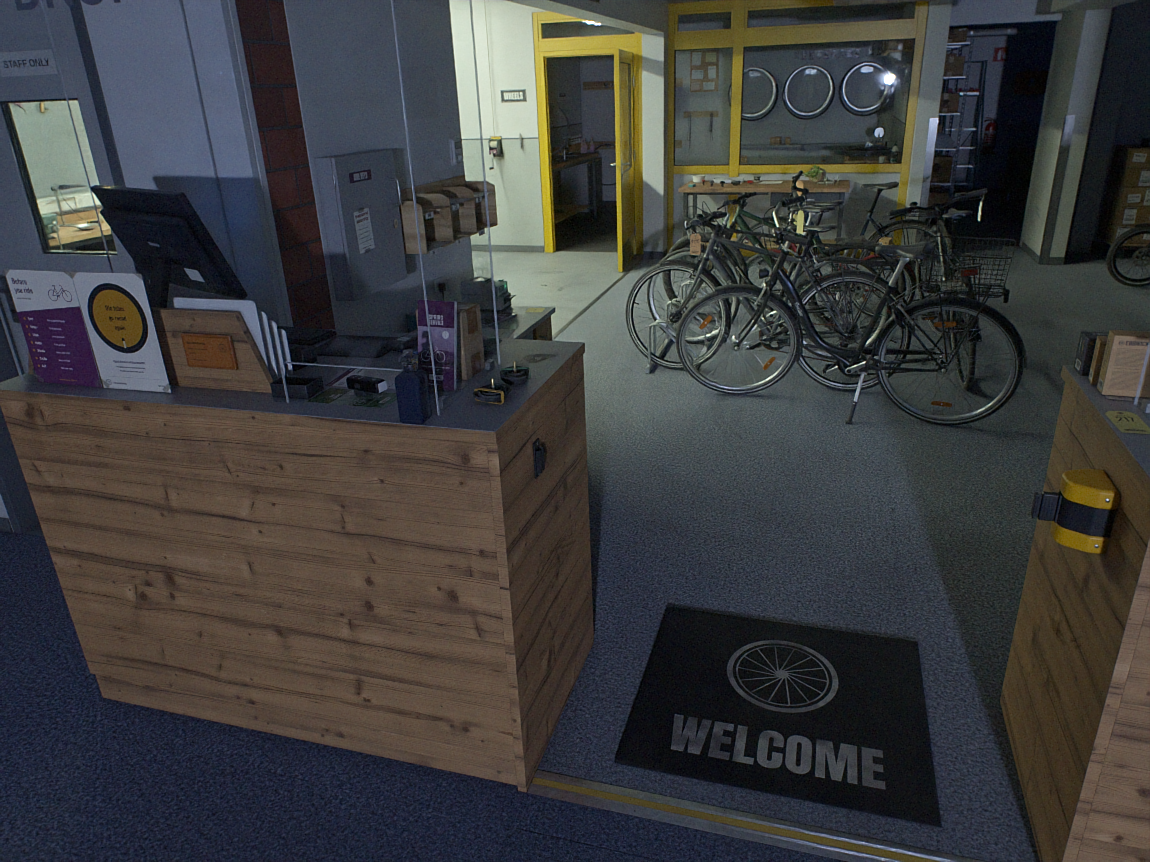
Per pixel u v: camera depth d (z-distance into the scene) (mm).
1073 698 1754
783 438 4205
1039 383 4830
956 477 3728
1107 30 7018
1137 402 1734
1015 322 6044
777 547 3216
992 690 2426
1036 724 2004
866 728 2293
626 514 3508
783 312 4441
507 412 1817
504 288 3798
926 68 7503
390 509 1898
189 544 2135
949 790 2090
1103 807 1666
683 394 4859
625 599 2922
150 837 2038
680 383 5042
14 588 3125
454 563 1905
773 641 2665
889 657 2572
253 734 2359
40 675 2638
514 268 8545
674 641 2682
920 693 2413
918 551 3154
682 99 12033
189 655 2309
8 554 3367
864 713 2347
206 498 2053
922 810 2027
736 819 2024
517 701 2013
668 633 2721
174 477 2057
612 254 9091
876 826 1997
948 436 4159
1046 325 5944
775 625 2741
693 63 11785
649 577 3049
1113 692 1561
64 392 2049
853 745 2236
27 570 3245
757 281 7596
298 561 2046
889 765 2166
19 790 2194
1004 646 2611
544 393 2002
